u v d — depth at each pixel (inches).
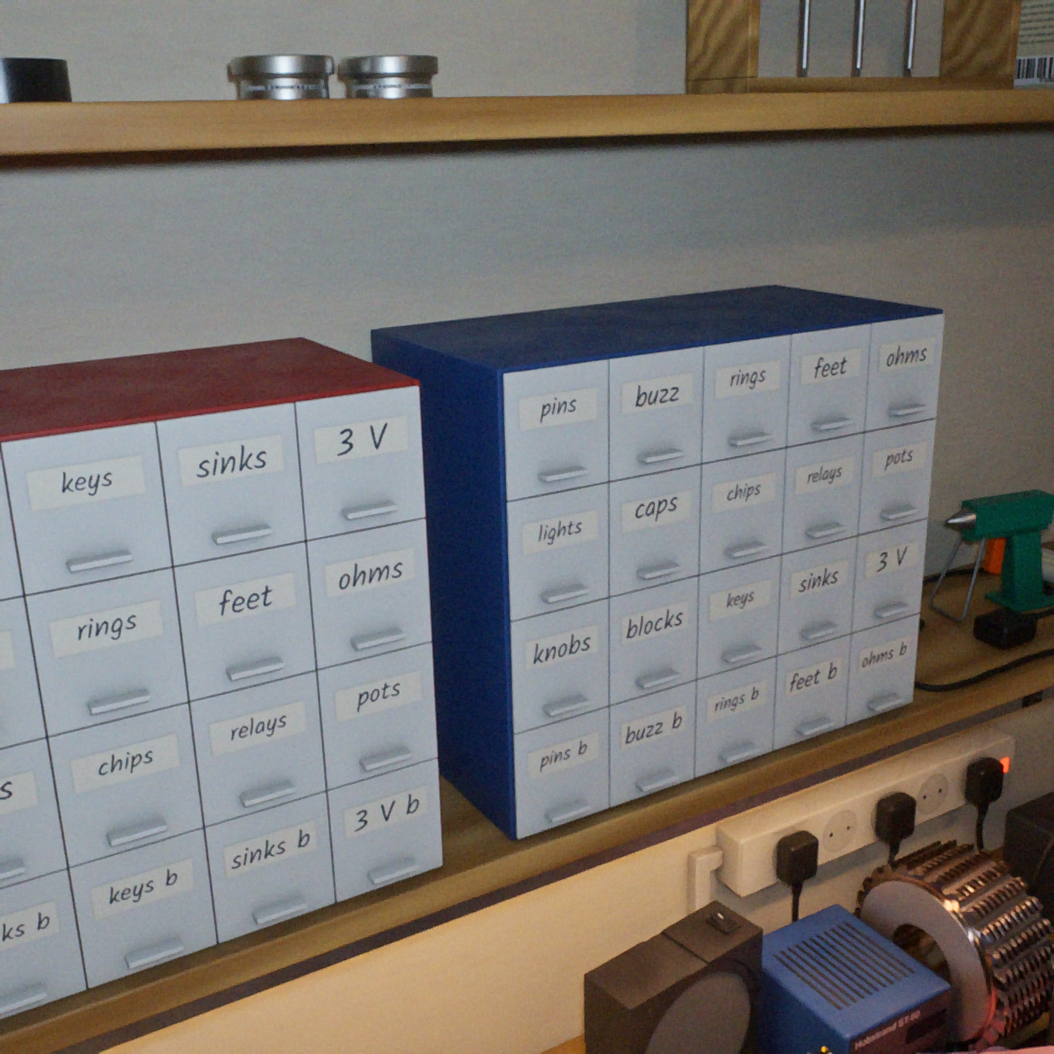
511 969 39.46
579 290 34.15
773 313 31.67
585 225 33.71
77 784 22.93
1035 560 41.39
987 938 37.79
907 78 31.77
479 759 29.66
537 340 28.60
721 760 31.64
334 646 24.98
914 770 45.69
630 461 27.62
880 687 34.13
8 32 25.43
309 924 26.11
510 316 32.16
